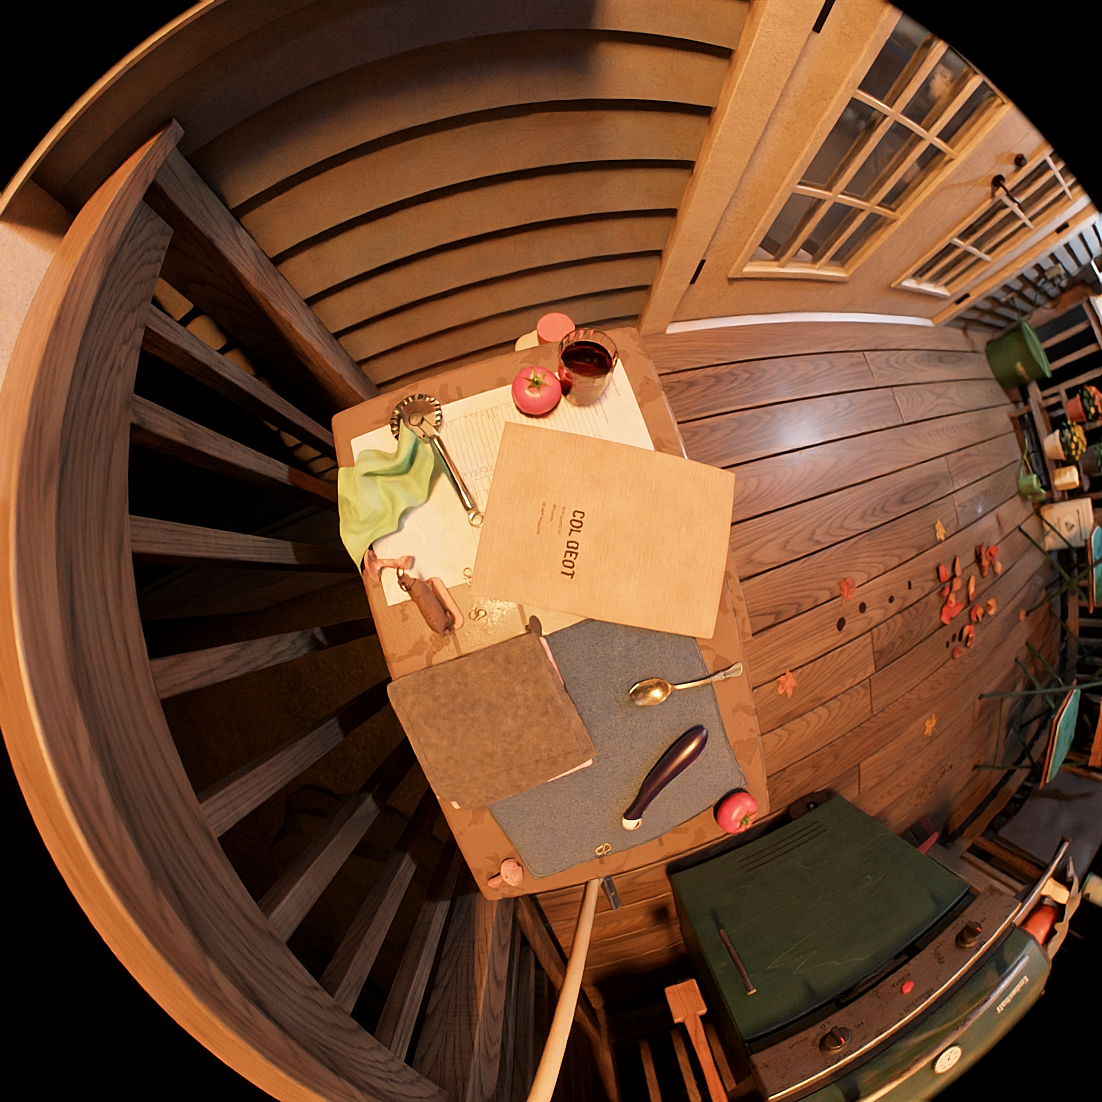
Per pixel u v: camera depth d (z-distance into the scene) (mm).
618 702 472
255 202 301
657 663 474
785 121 304
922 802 994
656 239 636
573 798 468
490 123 319
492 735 442
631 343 489
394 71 192
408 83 217
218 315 382
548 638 474
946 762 995
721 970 502
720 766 469
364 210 406
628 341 489
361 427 484
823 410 1039
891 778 996
